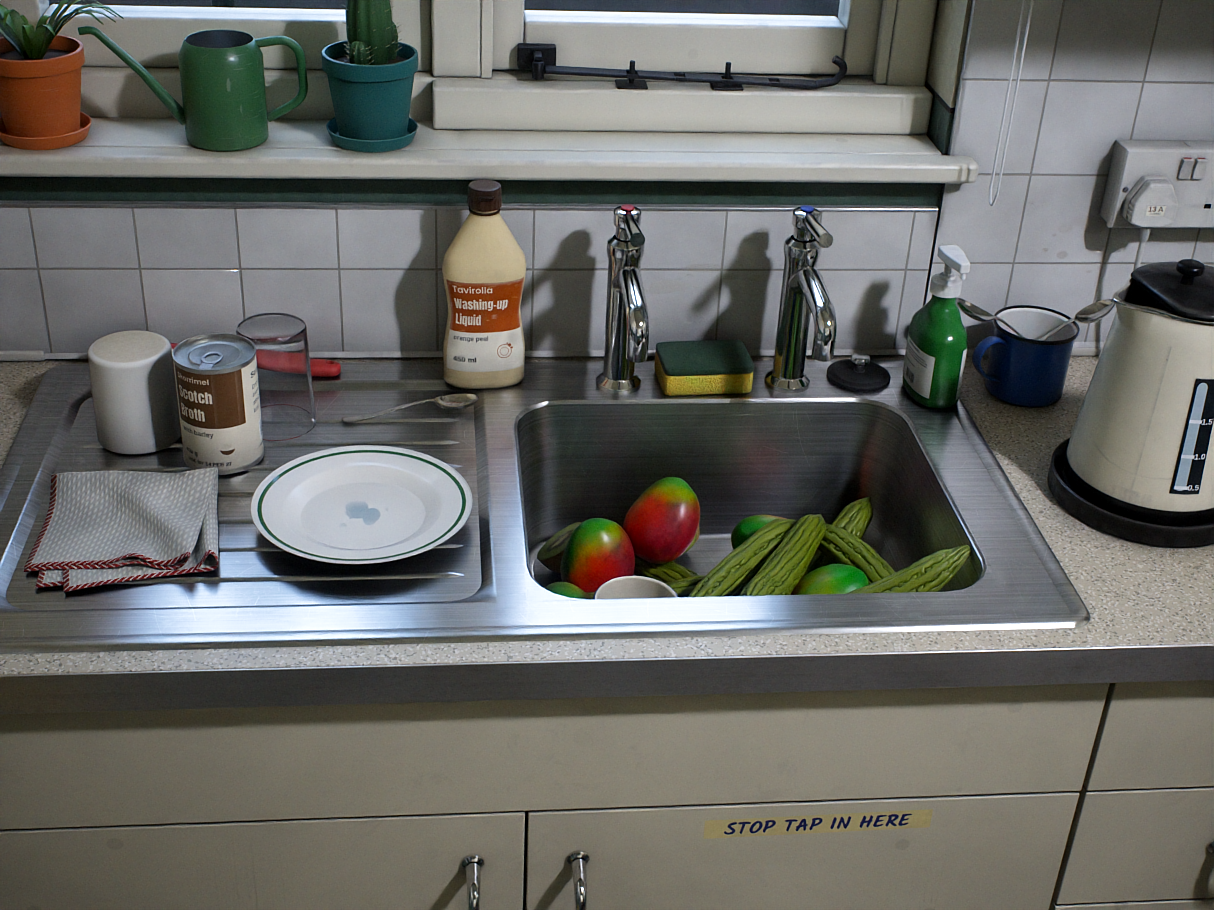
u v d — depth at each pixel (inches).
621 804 52.80
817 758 52.59
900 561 62.35
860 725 52.00
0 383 61.74
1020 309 64.93
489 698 48.59
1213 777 54.91
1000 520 56.10
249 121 59.20
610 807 52.84
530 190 62.15
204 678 47.10
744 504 65.36
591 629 49.32
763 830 54.06
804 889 55.82
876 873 55.75
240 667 47.17
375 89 58.73
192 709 48.91
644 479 64.34
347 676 47.60
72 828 51.07
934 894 56.62
